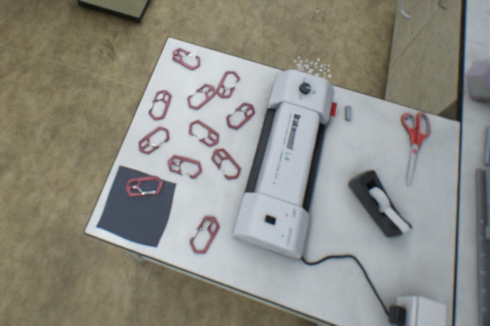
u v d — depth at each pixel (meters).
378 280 0.982
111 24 2.361
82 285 1.753
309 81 1.118
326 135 1.146
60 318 1.696
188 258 0.997
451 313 0.954
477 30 1.316
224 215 1.044
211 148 1.123
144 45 2.301
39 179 1.953
